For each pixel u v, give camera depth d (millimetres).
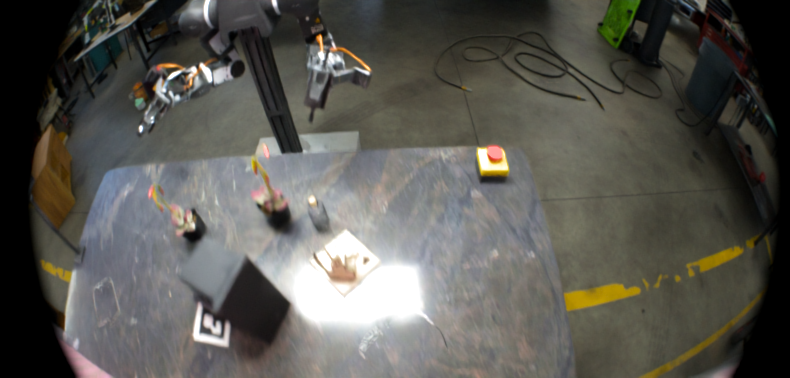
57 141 1688
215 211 762
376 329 573
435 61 2477
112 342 510
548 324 598
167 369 508
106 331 524
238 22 659
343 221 749
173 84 703
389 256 698
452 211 764
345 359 567
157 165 864
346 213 762
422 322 613
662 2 2107
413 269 680
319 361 562
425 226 741
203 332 575
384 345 585
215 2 621
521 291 645
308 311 623
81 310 536
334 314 621
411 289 654
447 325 608
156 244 697
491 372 548
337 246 694
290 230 734
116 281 618
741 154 1714
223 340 571
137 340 533
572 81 2427
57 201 1469
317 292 648
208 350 553
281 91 936
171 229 726
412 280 666
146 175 840
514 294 642
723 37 2690
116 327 539
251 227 737
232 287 422
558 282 652
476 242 716
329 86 630
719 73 1874
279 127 1008
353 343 587
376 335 597
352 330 602
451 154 868
